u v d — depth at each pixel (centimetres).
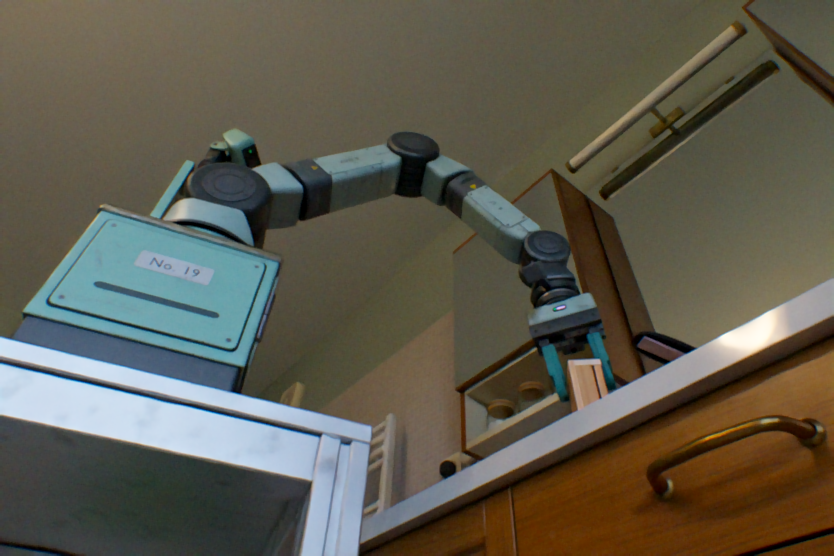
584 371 66.6
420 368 192.7
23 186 231.6
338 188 88.4
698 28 165.8
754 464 43.0
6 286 273.6
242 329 55.5
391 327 230.0
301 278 260.8
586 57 185.0
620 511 50.0
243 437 39.7
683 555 43.8
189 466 38.4
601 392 64.2
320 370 269.0
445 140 208.3
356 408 216.1
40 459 46.8
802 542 38.1
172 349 51.5
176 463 38.1
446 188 95.8
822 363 42.8
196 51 189.5
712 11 164.5
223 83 196.9
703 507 44.4
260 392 325.9
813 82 121.0
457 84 193.3
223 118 206.2
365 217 234.7
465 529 64.2
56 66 195.3
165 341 51.6
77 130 212.4
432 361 188.7
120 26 184.9
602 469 53.7
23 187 231.9
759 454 43.1
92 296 51.9
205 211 69.0
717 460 45.4
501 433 123.4
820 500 38.5
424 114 201.5
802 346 44.6
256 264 62.0
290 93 198.3
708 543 42.8
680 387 49.3
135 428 37.4
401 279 246.9
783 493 40.5
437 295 211.9
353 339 255.8
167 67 193.8
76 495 51.3
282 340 292.5
